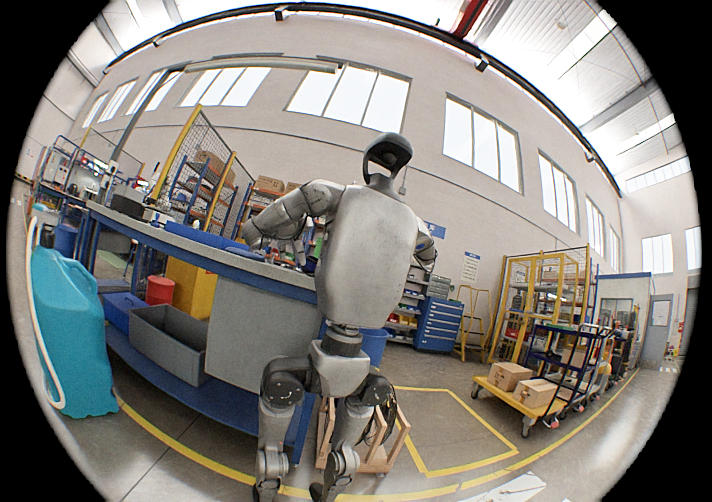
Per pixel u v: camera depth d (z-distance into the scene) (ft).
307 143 12.556
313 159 12.489
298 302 2.485
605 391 3.423
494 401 5.066
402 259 1.484
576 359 3.686
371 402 1.509
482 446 2.827
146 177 11.036
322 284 1.332
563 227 14.686
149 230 2.091
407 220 1.501
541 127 15.979
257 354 2.361
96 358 1.048
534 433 2.815
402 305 11.787
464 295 12.698
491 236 13.347
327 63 2.975
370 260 1.382
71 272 0.994
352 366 1.365
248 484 1.415
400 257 1.474
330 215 1.532
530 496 0.889
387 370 7.178
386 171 12.905
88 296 1.170
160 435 1.387
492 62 14.493
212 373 2.249
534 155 15.046
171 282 5.047
